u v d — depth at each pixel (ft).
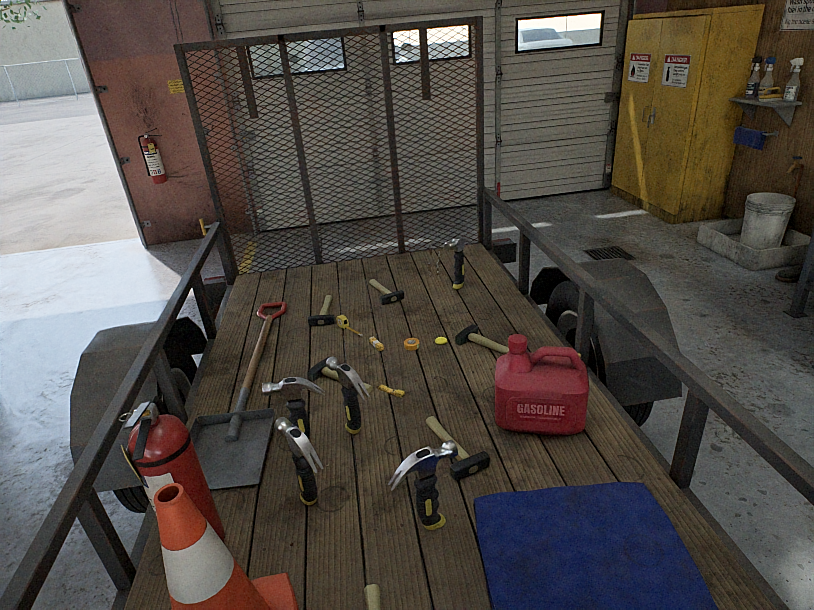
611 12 15.742
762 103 12.135
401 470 3.949
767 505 6.304
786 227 12.539
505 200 17.876
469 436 5.267
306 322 7.692
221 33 14.388
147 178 16.106
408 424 5.504
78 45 13.904
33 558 3.144
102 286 14.248
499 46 15.590
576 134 17.163
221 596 2.962
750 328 9.761
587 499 4.261
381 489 4.746
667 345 4.588
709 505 6.379
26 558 3.148
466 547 4.141
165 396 5.730
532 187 17.955
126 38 14.345
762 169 13.213
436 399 5.839
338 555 4.172
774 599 3.689
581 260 13.125
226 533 4.450
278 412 5.865
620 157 16.964
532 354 5.039
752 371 8.621
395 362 6.562
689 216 14.751
